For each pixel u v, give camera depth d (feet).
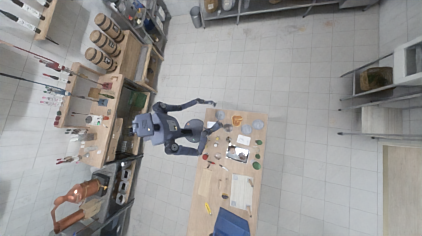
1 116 3.518
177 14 8.650
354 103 5.177
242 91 6.614
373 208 4.560
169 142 2.585
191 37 8.125
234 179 3.475
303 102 5.719
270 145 5.845
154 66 7.954
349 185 4.844
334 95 5.418
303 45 6.086
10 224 3.932
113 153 5.586
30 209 4.316
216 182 3.664
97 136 5.295
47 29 3.835
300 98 5.778
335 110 5.329
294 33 6.293
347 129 5.116
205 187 3.675
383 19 5.203
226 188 3.560
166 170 7.204
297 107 5.758
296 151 5.511
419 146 3.777
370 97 4.596
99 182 5.495
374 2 5.145
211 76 7.278
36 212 4.472
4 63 3.451
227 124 3.604
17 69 3.676
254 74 6.566
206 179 3.702
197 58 7.746
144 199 7.332
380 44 5.185
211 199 3.633
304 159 5.383
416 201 4.286
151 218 7.024
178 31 8.520
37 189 4.417
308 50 5.987
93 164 5.117
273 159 5.722
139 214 7.279
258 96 6.338
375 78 4.616
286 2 5.940
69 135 5.123
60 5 4.360
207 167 3.491
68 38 4.684
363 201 4.663
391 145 4.594
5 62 3.464
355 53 5.427
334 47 5.691
